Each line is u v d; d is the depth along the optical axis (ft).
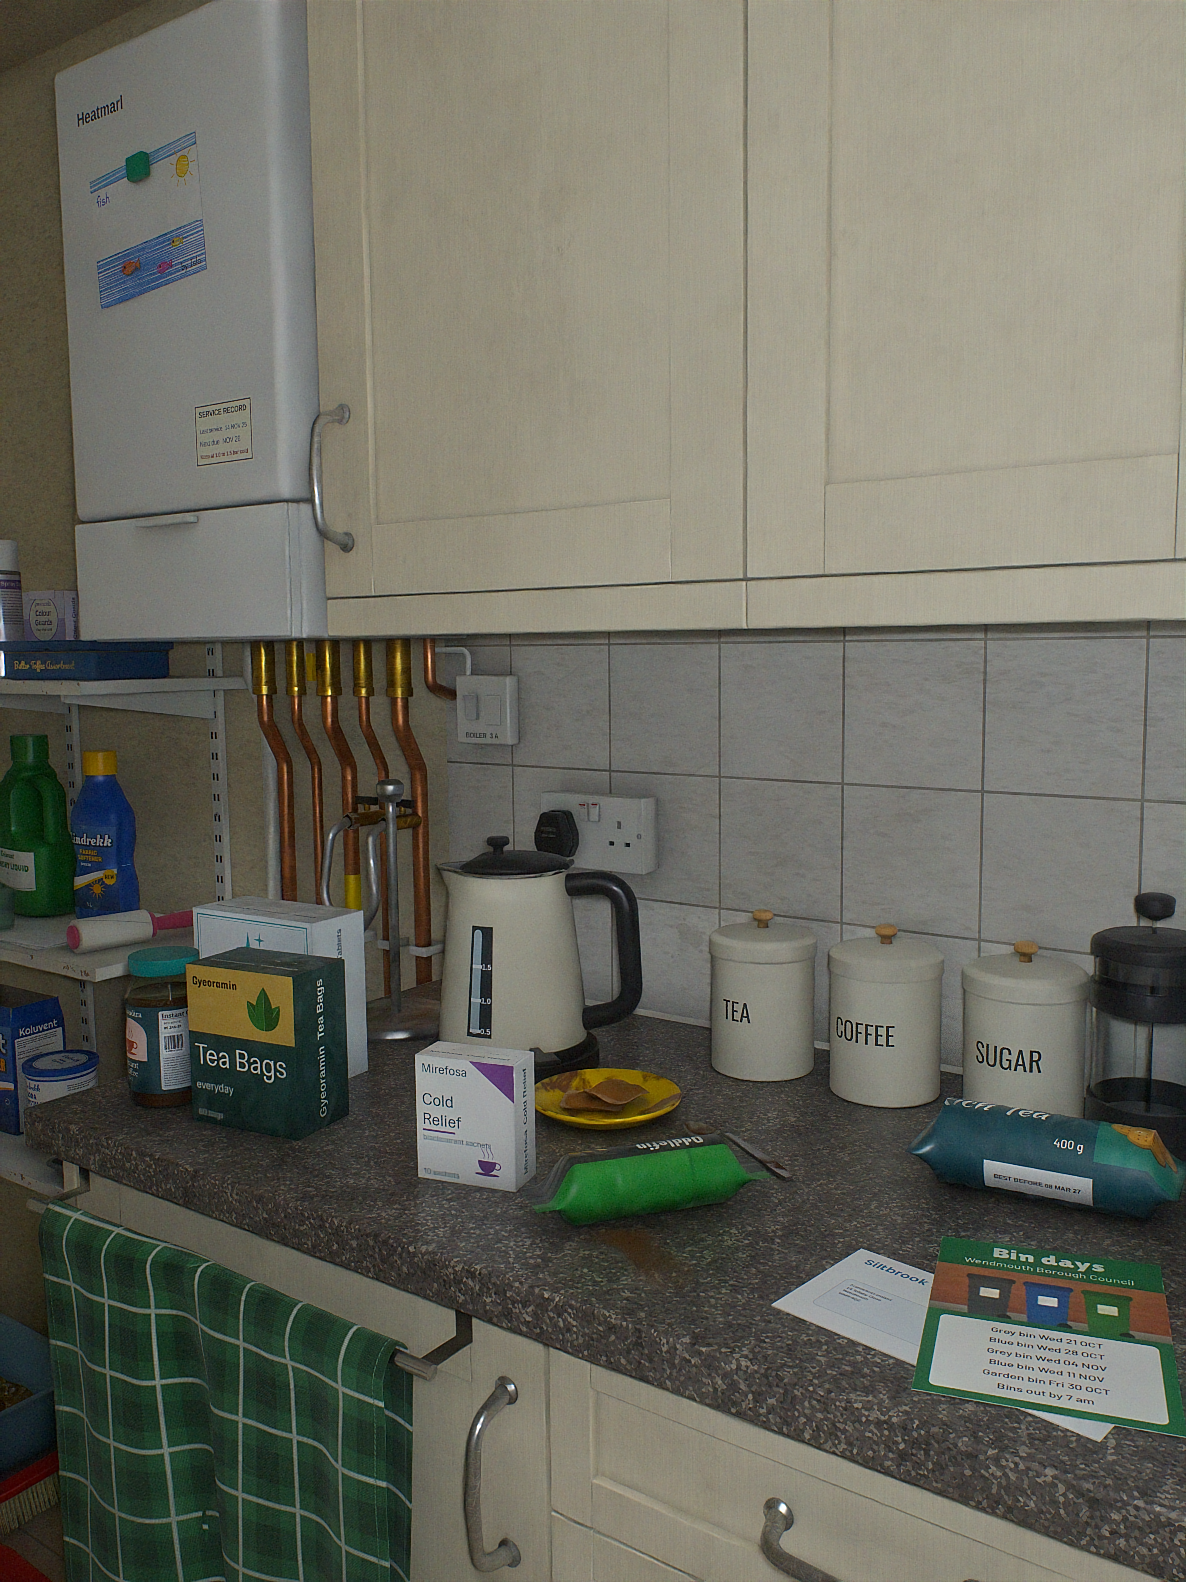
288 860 6.096
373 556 4.313
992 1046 3.804
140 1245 3.646
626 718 5.020
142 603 5.162
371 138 4.181
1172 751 3.884
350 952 4.349
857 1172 3.549
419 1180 3.526
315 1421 3.260
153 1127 3.942
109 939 5.984
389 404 4.243
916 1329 2.724
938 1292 2.874
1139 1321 2.742
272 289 4.571
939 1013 4.089
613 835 4.969
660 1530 2.901
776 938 4.284
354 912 4.360
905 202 3.190
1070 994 3.739
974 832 4.260
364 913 6.014
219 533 4.853
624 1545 2.972
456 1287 3.064
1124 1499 2.190
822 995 4.639
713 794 4.825
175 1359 3.608
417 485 4.205
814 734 4.563
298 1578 3.353
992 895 4.245
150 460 5.050
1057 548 3.031
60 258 6.899
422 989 5.513
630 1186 3.205
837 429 3.348
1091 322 2.966
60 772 7.344
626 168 3.641
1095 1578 2.332
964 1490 2.357
